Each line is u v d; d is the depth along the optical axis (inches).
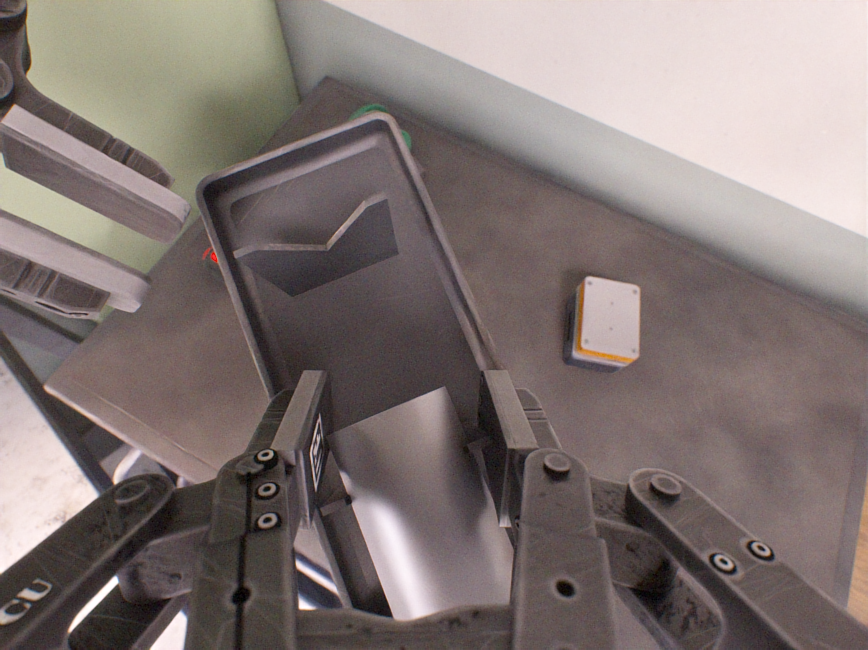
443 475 4.12
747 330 18.06
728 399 16.96
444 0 17.12
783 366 17.57
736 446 16.32
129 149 4.40
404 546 4.00
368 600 6.23
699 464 16.02
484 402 4.89
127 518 2.96
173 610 3.30
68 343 32.11
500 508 4.05
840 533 15.42
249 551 2.51
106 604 3.22
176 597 3.31
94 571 2.63
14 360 22.72
